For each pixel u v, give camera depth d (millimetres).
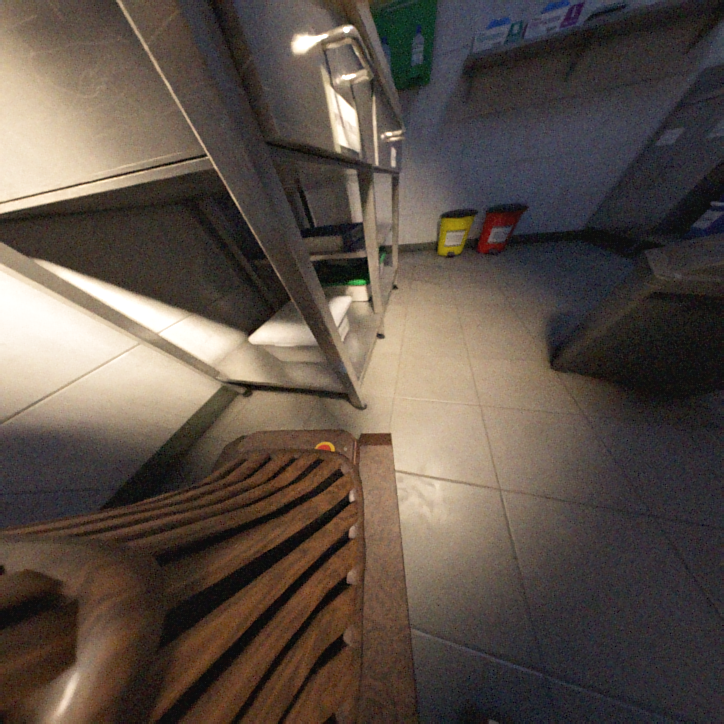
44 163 193
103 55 130
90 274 412
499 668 303
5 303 329
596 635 315
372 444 475
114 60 131
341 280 873
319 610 205
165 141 164
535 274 1372
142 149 171
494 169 1538
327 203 1852
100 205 325
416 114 1366
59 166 193
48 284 333
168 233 532
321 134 207
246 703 120
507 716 276
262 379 606
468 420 614
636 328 487
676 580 346
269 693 128
